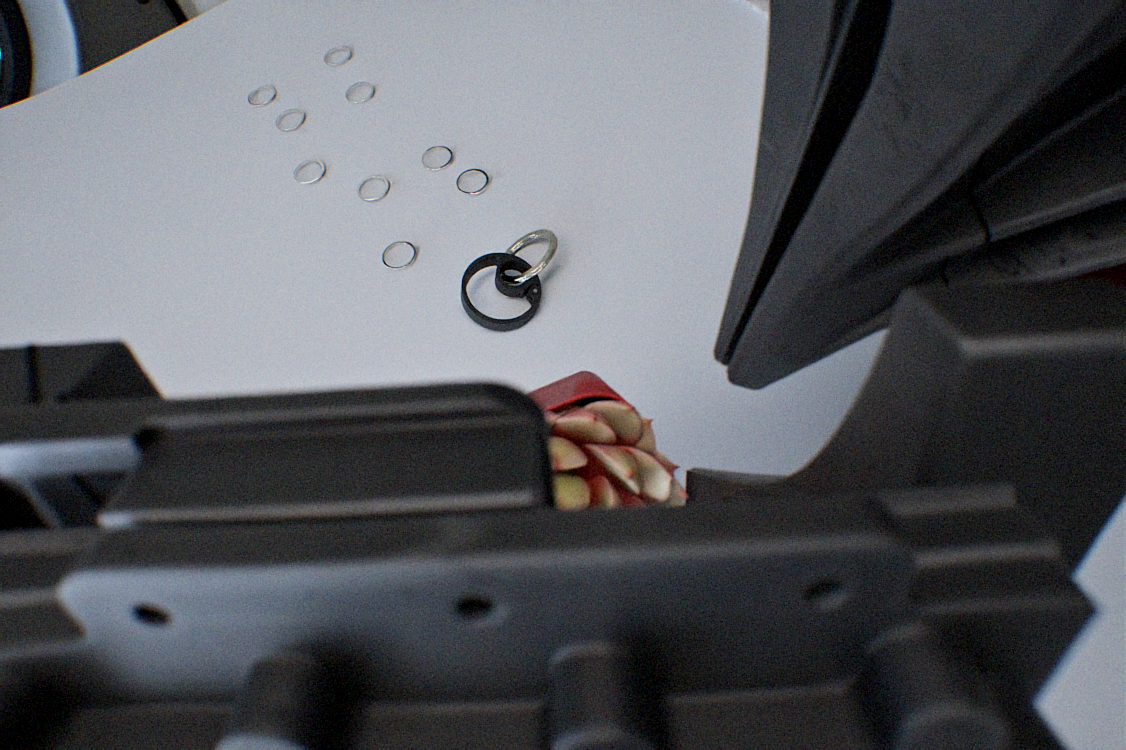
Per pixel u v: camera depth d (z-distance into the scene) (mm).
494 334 334
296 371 336
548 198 373
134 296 372
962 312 54
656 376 313
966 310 54
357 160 404
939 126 69
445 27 458
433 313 344
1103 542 257
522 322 328
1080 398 53
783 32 89
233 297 363
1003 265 112
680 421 301
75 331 365
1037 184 92
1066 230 106
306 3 492
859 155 83
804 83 89
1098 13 52
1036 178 92
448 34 454
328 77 446
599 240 355
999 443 55
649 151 382
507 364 325
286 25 481
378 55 451
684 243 348
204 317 359
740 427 296
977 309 54
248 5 501
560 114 404
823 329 123
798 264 102
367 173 398
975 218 97
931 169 73
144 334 358
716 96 397
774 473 285
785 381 305
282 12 491
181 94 457
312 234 379
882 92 76
